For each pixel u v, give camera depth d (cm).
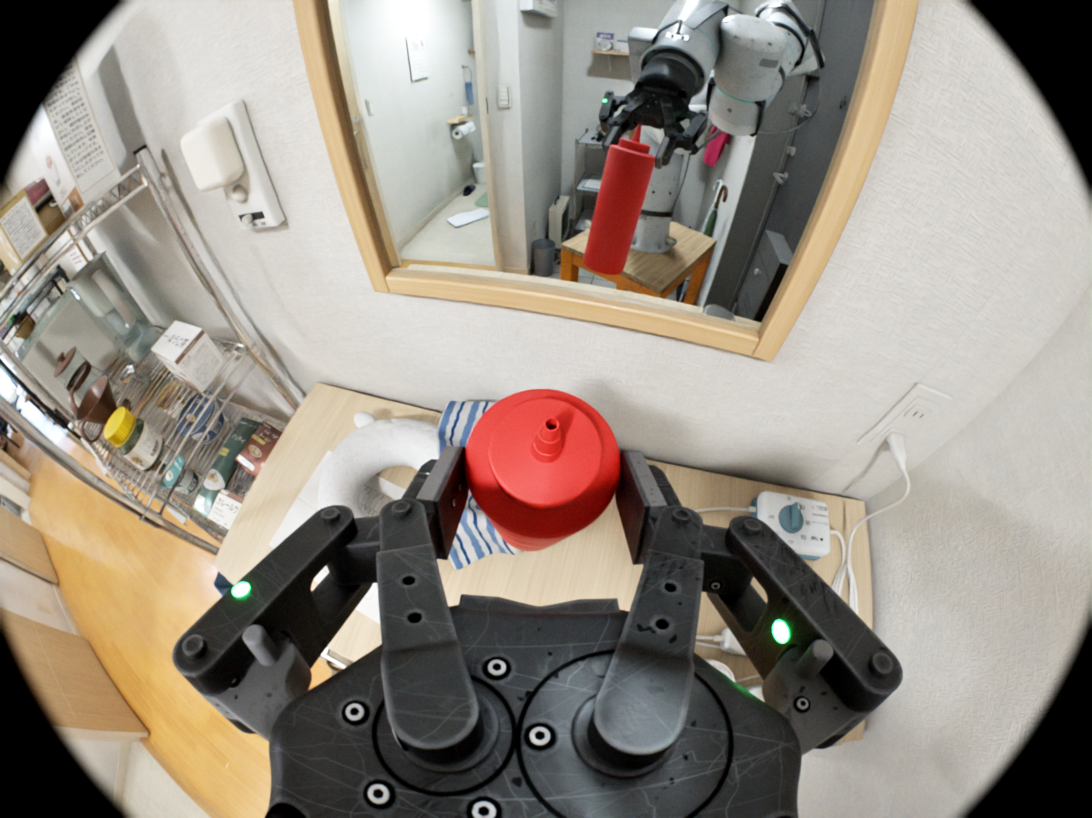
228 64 15.7
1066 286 8.9
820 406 33.1
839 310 24.1
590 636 5.6
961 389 23.3
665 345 33.5
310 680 5.2
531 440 11.6
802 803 25.2
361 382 54.9
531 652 5.3
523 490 11.0
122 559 107.9
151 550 115.3
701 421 40.9
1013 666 9.2
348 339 46.2
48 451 15.7
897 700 22.3
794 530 36.4
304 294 40.6
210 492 60.1
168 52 12.3
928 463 32.1
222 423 73.1
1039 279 11.0
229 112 18.6
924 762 12.7
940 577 24.6
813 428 36.1
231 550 38.6
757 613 7.6
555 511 11.8
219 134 18.9
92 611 83.5
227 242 35.2
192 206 30.4
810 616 5.3
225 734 73.4
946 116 9.0
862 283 21.4
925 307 19.9
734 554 8.0
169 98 17.1
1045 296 11.3
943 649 19.5
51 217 15.1
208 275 36.7
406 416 52.5
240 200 26.4
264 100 19.4
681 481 46.2
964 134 8.9
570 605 6.4
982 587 17.6
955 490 26.1
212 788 54.6
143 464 32.8
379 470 44.3
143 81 14.0
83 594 86.8
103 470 58.3
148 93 15.6
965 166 10.4
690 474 46.7
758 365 31.8
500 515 11.7
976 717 10.2
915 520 32.2
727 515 43.0
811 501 39.2
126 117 17.3
